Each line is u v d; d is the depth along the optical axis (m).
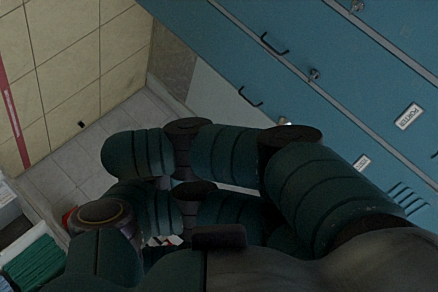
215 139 0.236
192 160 0.244
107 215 0.243
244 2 1.676
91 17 2.506
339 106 1.633
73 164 3.239
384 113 1.509
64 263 2.682
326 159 0.191
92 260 0.212
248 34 1.760
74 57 2.656
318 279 0.127
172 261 0.130
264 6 1.619
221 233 0.128
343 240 0.151
